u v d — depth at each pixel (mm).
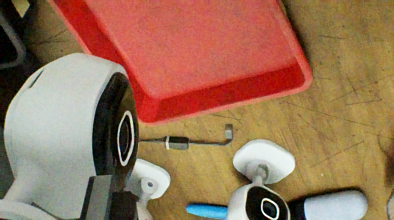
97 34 507
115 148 220
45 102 209
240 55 510
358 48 491
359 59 498
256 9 478
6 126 217
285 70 504
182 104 536
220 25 493
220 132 578
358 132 549
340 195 590
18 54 476
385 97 519
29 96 214
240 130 572
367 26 476
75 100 210
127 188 647
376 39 483
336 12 473
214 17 489
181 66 528
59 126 207
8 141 216
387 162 568
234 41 501
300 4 473
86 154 208
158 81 543
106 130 213
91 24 503
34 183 210
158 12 495
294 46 462
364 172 581
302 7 475
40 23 528
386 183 586
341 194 590
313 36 490
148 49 522
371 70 503
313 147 571
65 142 207
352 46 491
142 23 505
